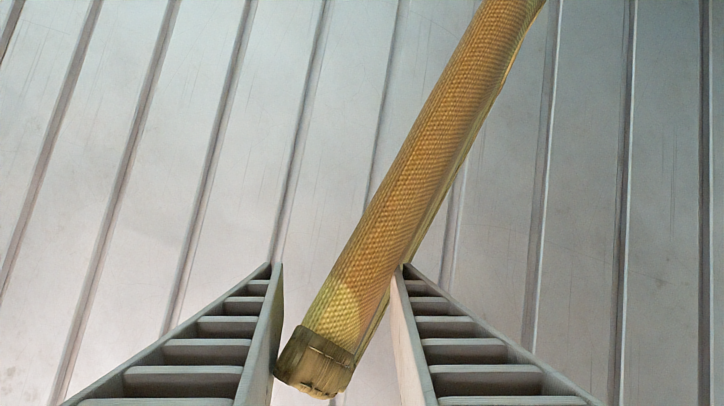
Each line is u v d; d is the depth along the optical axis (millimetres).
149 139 447
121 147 445
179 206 433
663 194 443
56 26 473
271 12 480
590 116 460
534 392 86
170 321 421
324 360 100
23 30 471
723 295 422
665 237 434
